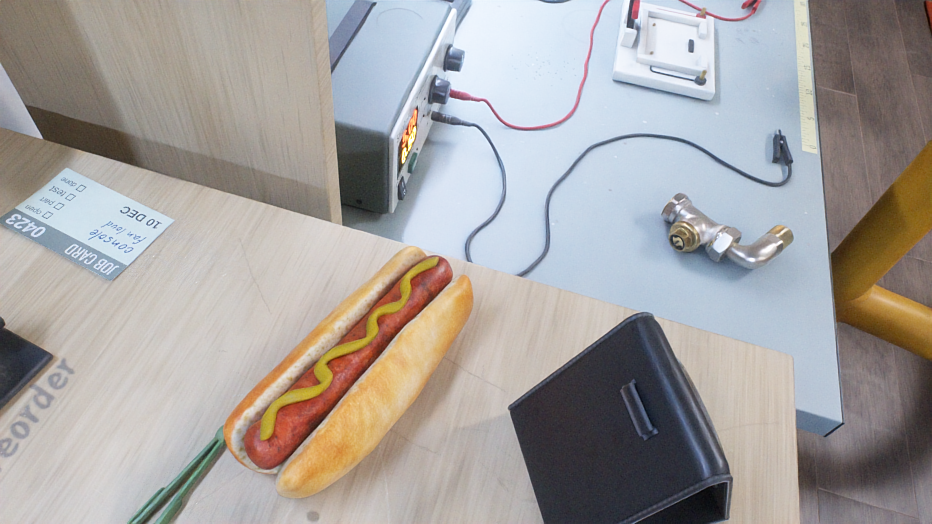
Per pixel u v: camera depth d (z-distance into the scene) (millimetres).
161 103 453
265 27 377
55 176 431
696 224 584
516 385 370
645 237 607
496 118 688
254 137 453
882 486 1312
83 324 368
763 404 377
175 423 339
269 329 377
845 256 1044
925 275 1663
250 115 437
